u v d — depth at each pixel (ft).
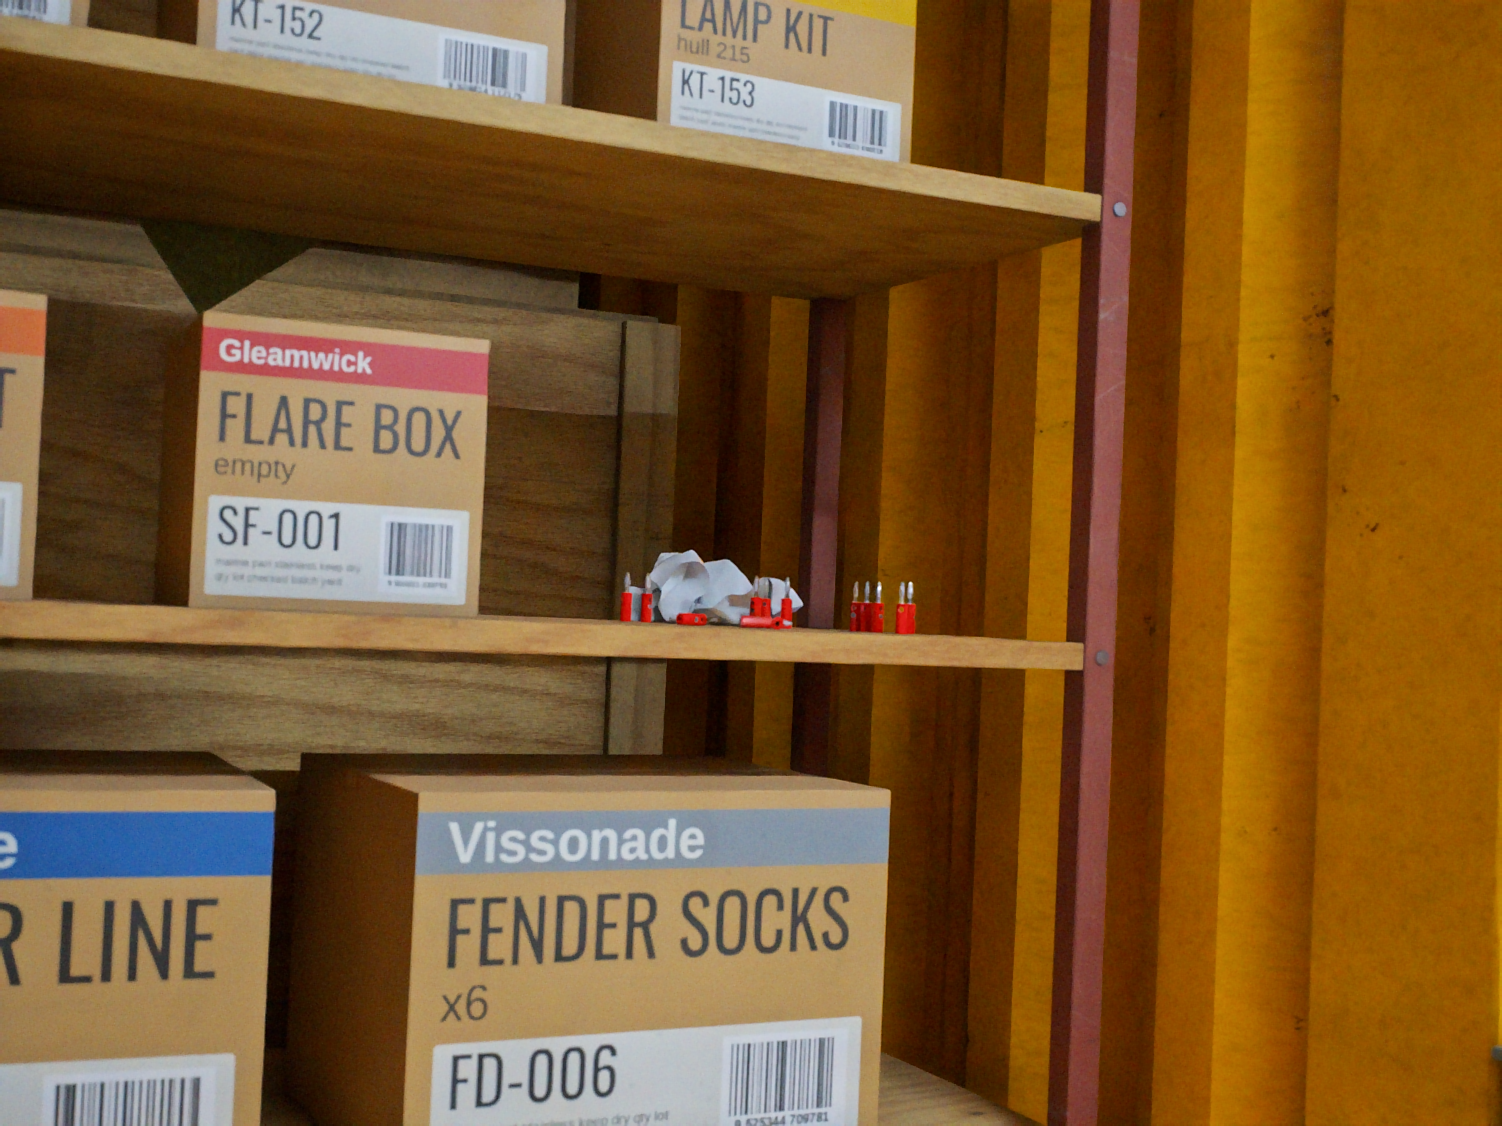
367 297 6.942
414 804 4.310
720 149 4.535
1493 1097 4.031
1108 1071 5.392
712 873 4.623
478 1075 4.349
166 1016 4.091
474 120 4.268
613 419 7.365
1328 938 4.475
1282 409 4.797
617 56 4.830
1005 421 5.809
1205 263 5.004
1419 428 4.299
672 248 5.646
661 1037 4.560
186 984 4.107
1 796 3.963
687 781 4.853
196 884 4.117
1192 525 4.999
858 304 6.670
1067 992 4.984
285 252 5.733
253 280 5.705
